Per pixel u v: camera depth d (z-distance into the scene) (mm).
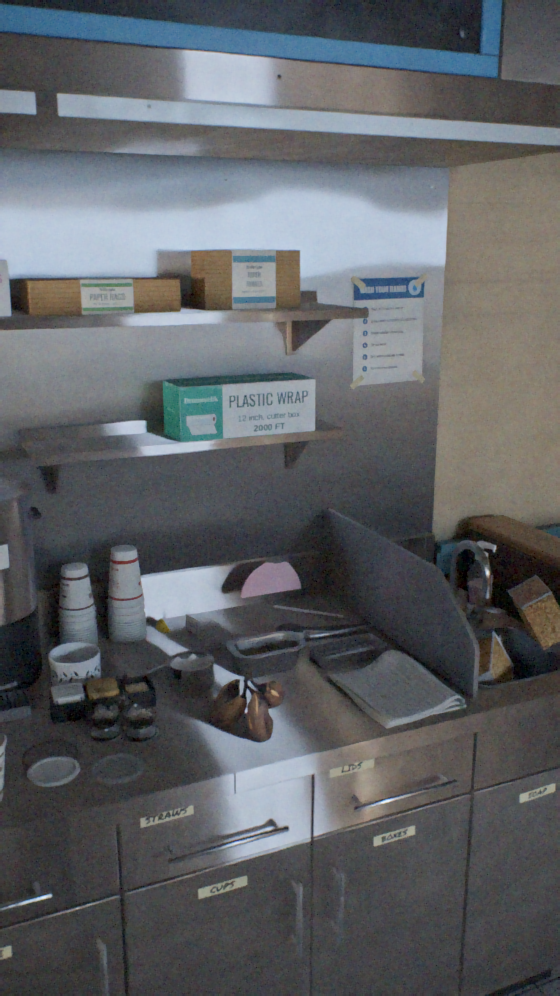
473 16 1442
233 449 2308
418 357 2468
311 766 1704
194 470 2277
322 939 1862
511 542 2460
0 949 1558
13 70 1176
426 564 2018
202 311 1958
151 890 1658
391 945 1950
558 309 2633
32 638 1937
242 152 2012
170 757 1687
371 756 1759
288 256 2049
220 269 1981
